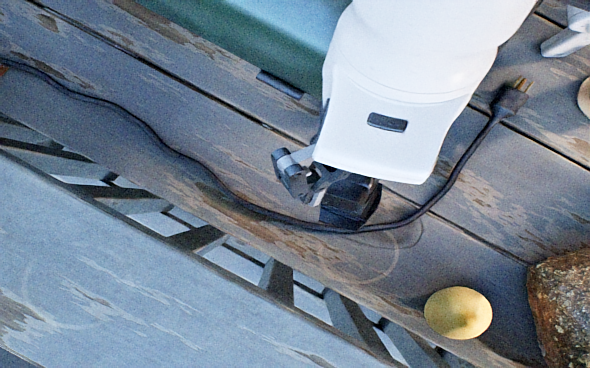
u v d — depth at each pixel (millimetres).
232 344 598
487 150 833
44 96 831
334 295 1392
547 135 834
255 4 578
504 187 832
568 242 832
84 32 833
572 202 833
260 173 831
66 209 599
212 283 598
